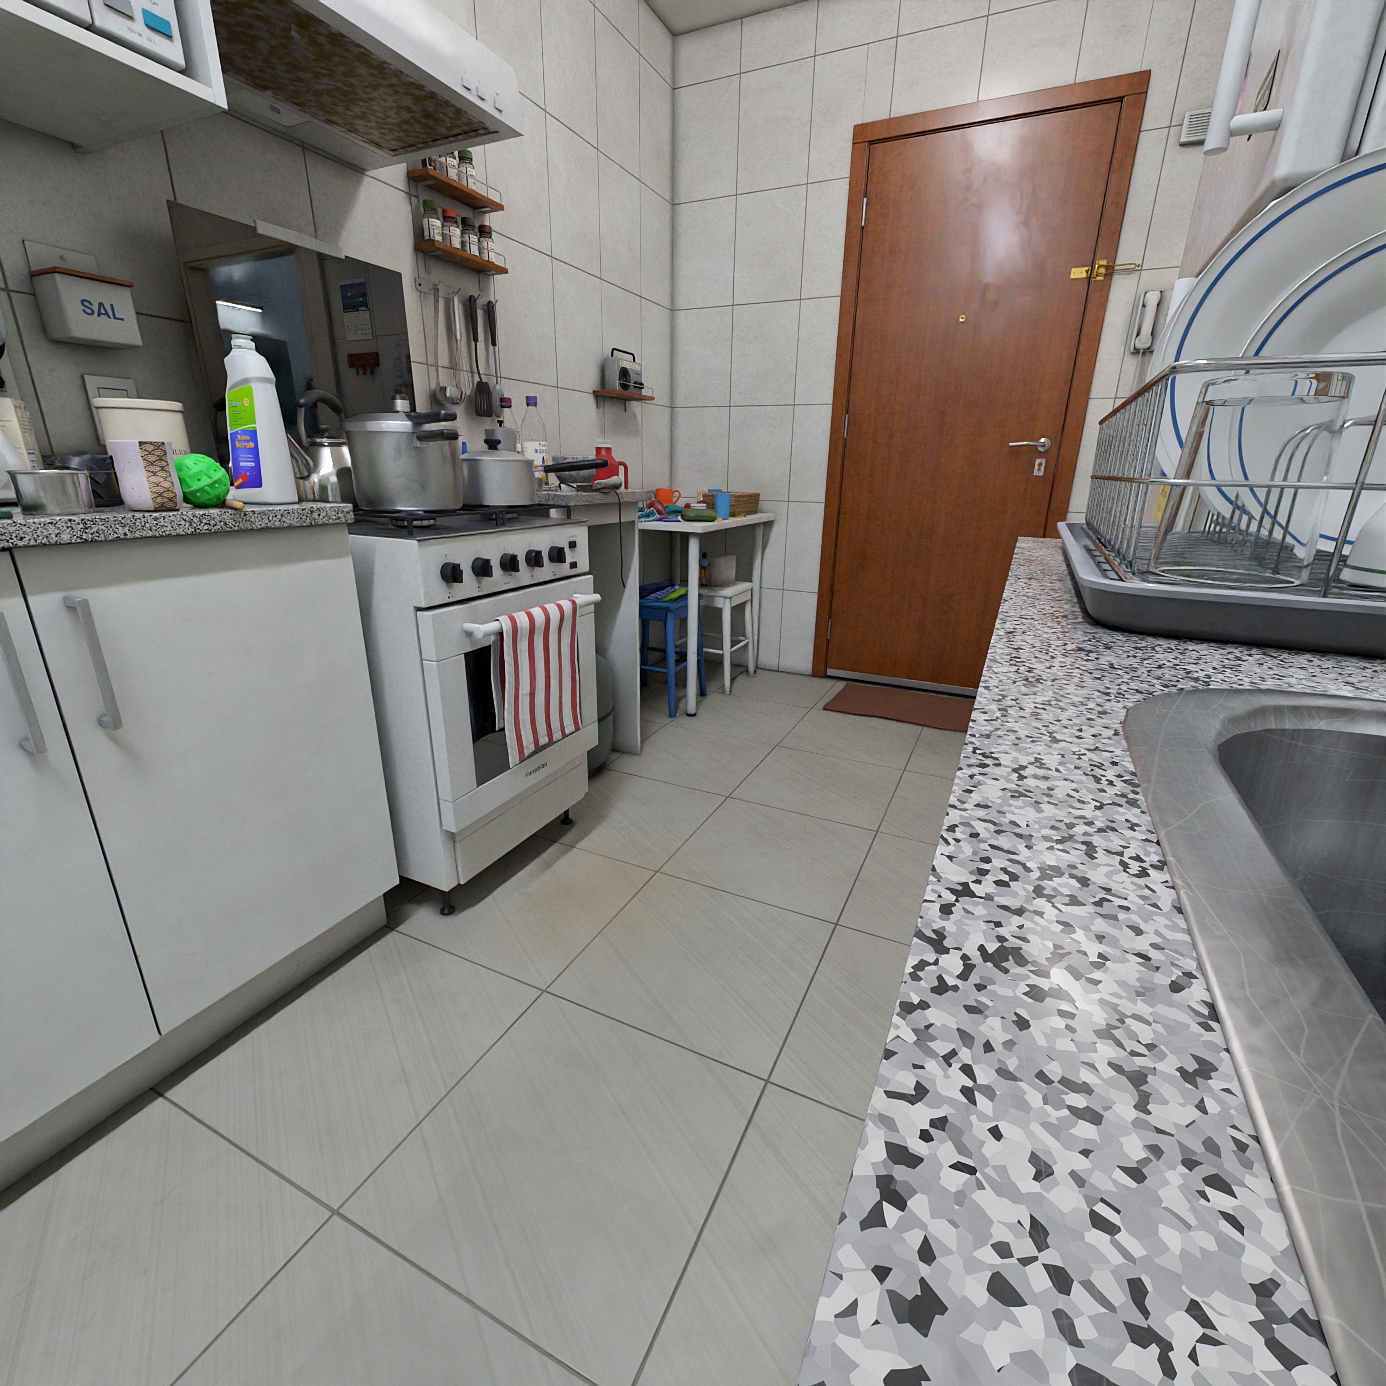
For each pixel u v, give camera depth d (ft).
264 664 3.527
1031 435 8.515
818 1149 3.274
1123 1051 0.290
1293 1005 0.309
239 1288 2.687
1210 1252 0.216
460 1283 2.716
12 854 2.719
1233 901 0.384
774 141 8.802
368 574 4.116
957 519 9.158
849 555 9.919
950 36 7.739
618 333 8.874
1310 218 1.506
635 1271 2.766
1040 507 8.698
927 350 8.738
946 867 0.422
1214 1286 0.207
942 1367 0.187
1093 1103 0.266
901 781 7.151
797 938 4.738
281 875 3.802
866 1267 0.210
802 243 9.004
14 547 2.584
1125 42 7.139
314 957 4.314
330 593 3.805
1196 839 0.449
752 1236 2.899
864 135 8.330
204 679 3.273
